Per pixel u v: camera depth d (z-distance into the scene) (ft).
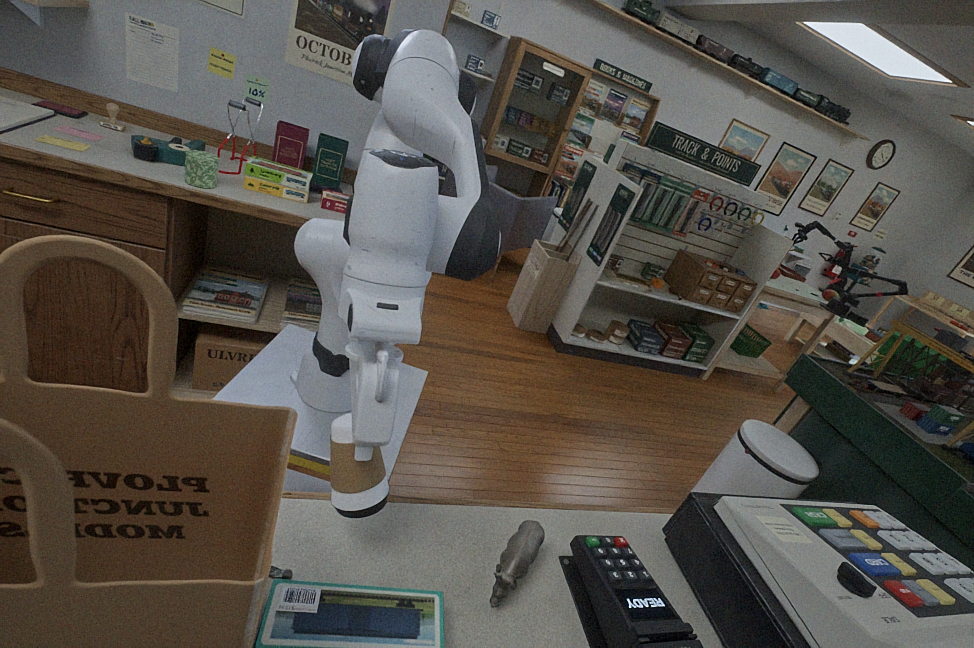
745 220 10.889
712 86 15.878
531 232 12.812
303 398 3.277
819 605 1.830
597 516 2.513
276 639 1.434
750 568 2.091
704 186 10.416
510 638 1.812
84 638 0.829
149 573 1.415
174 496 1.285
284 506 1.945
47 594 0.755
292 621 1.489
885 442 5.903
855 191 19.549
